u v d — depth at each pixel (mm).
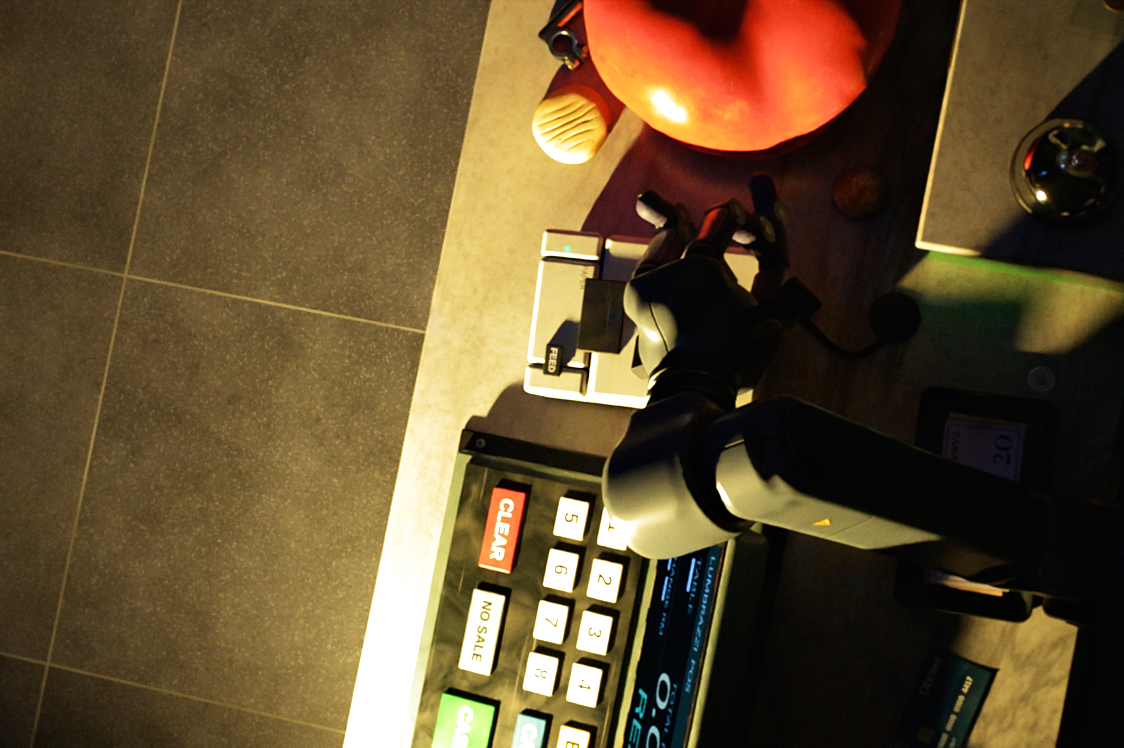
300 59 2345
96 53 2393
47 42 2405
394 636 1408
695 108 1204
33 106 2404
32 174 2399
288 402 2325
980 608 1330
